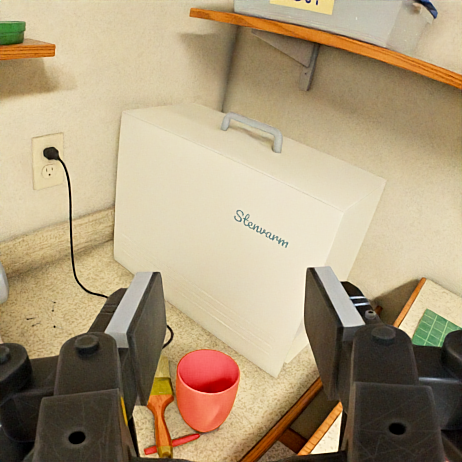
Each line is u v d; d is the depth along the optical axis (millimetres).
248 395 623
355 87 800
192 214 666
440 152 723
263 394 631
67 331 658
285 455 1260
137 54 753
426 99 708
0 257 695
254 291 632
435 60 669
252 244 604
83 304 728
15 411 64
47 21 565
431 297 736
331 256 548
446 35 637
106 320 92
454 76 442
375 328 74
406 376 60
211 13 659
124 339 80
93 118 750
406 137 761
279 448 1284
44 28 568
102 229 895
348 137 848
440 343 608
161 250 751
